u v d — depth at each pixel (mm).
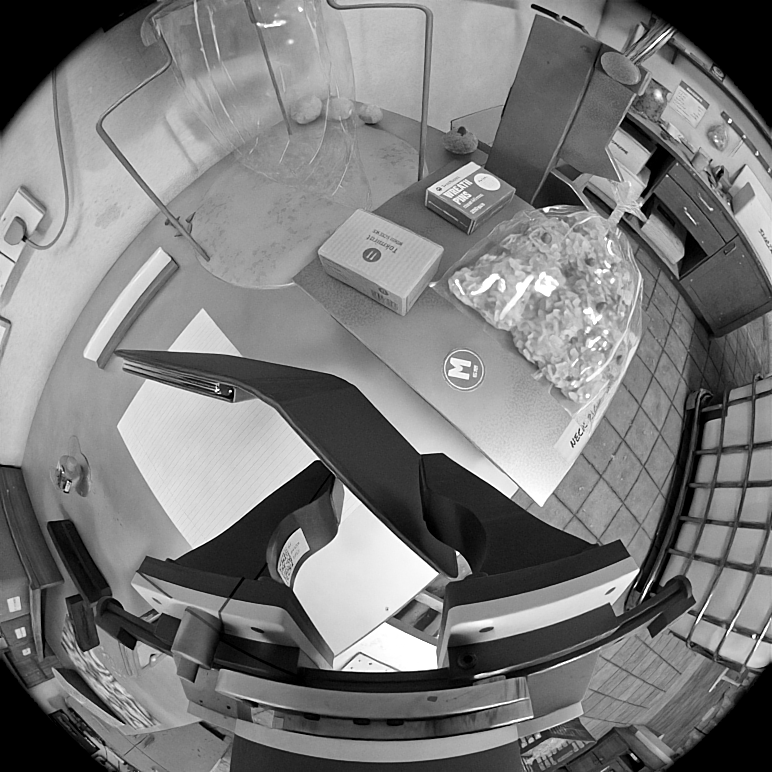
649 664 787
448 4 232
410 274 209
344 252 214
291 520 88
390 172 359
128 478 301
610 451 1076
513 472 217
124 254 369
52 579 227
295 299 333
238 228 350
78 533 283
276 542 81
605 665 851
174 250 359
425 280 225
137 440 309
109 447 309
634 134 756
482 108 769
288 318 329
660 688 672
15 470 277
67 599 203
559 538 67
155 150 272
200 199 377
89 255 304
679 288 1188
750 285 602
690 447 952
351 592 277
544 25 71
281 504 92
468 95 662
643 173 943
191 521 291
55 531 232
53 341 319
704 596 472
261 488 297
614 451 1075
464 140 341
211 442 307
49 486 298
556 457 218
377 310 242
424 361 233
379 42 328
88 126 118
